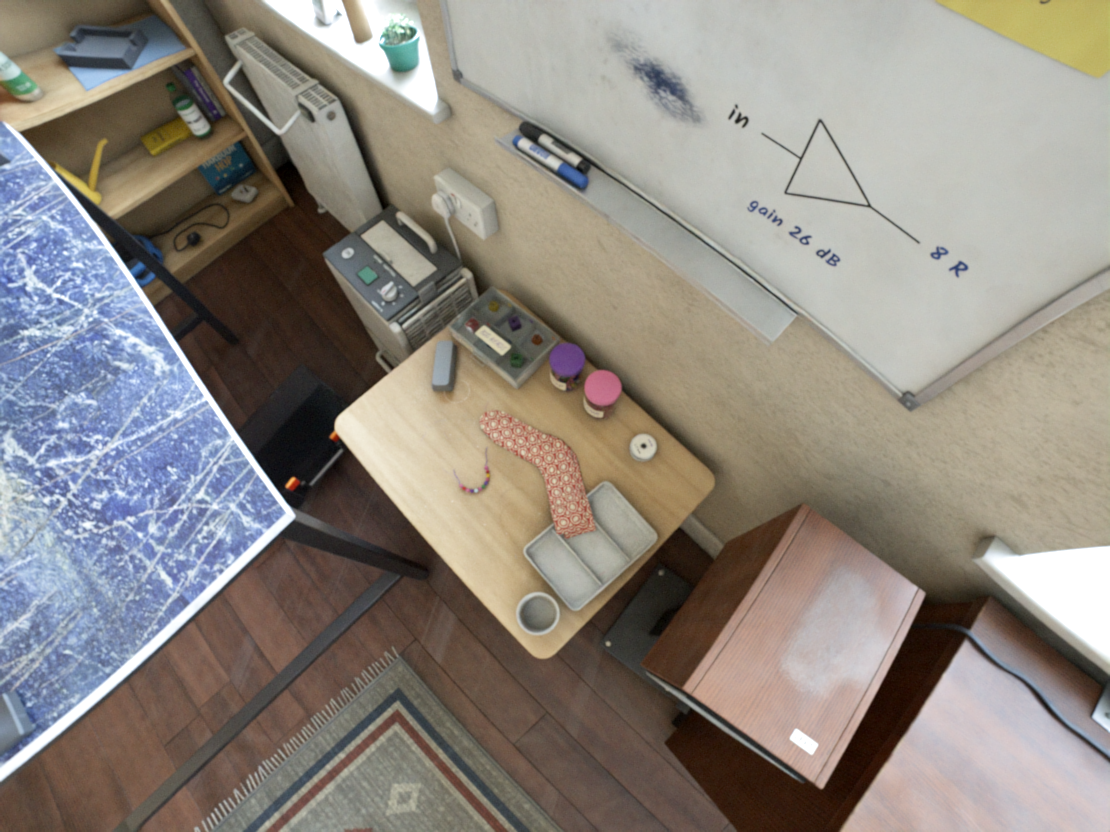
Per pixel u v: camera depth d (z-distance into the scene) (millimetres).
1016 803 498
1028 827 490
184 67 1441
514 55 601
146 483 629
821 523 571
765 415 789
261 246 1863
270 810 1167
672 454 1031
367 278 1163
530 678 1319
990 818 492
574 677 1321
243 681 1291
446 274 1170
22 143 890
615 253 794
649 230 612
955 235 364
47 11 1255
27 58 1264
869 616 531
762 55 380
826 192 432
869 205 406
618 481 1011
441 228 1288
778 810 613
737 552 730
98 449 647
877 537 763
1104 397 364
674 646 672
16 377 690
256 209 1829
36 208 825
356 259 1187
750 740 496
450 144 928
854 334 524
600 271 867
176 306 1763
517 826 1169
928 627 619
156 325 725
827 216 449
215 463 641
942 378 462
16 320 731
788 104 396
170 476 633
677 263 594
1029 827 490
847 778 557
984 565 549
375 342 1551
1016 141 293
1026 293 349
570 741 1257
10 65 1144
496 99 694
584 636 1362
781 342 646
